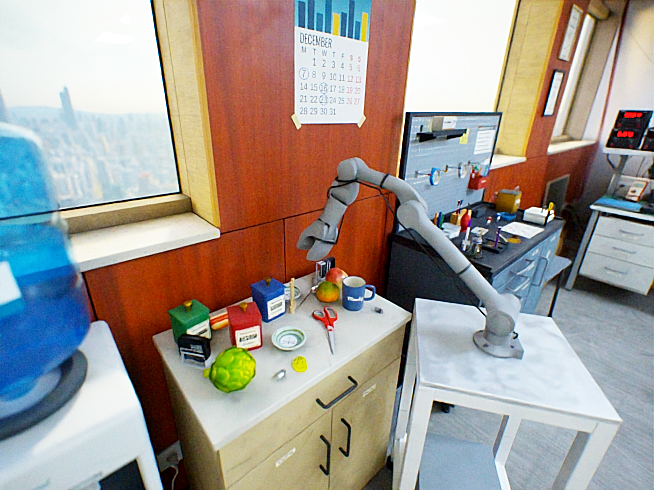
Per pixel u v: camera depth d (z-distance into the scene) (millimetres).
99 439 517
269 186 1064
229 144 930
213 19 805
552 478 1362
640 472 1391
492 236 1569
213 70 841
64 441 492
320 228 1005
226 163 942
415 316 1005
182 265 947
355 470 1152
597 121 3998
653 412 1670
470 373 776
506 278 1384
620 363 1989
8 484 450
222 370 702
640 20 3535
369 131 1298
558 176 3395
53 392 541
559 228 1770
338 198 1006
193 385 764
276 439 782
